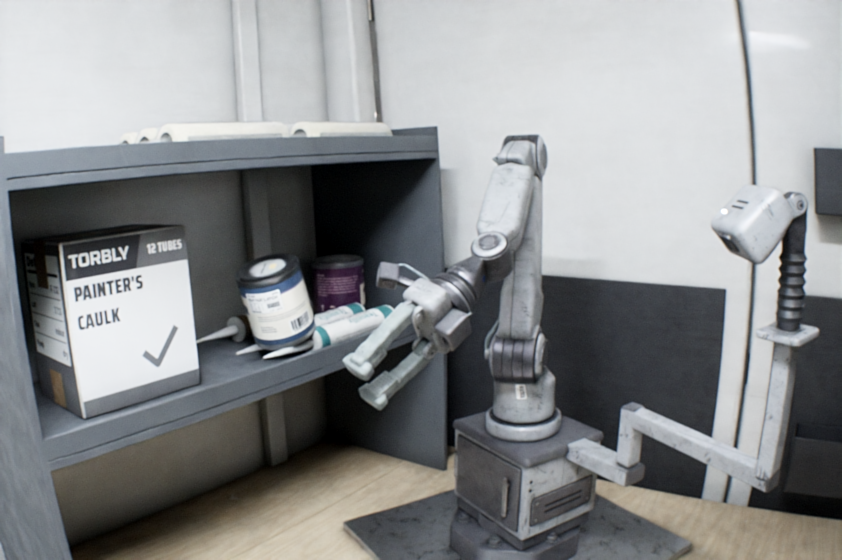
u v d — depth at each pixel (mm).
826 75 838
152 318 955
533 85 1265
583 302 1259
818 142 874
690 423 1117
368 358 705
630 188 1158
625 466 821
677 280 1115
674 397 1138
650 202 1133
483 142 1371
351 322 1196
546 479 920
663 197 1112
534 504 914
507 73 1301
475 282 762
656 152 1107
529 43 1252
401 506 1210
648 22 1065
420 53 1442
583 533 1025
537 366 907
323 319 1237
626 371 1208
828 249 889
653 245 1141
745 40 970
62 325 876
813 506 926
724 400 1067
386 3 1480
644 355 1176
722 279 1049
